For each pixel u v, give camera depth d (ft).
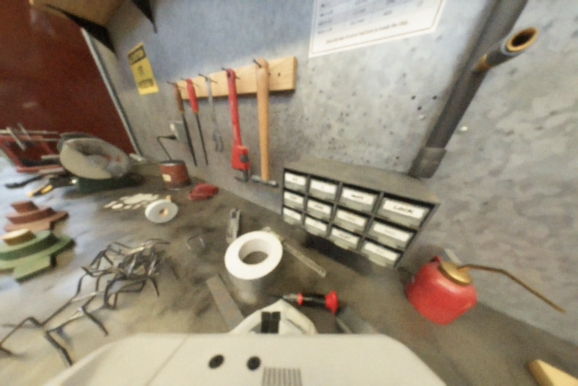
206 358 0.245
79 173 1.695
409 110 0.814
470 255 0.896
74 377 0.192
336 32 0.863
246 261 1.126
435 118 0.770
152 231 1.359
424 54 0.713
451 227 0.898
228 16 1.218
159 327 0.736
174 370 0.222
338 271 1.097
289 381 0.219
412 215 0.593
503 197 0.738
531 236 0.733
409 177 0.826
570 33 0.515
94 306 0.799
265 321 0.404
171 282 0.944
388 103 0.853
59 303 0.801
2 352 0.593
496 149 0.696
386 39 0.761
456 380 0.638
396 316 0.849
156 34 1.863
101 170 1.829
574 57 0.525
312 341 0.301
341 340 0.311
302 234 1.456
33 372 0.585
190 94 1.604
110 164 1.850
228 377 0.218
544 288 0.773
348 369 0.247
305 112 1.148
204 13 1.341
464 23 0.623
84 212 1.555
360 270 1.117
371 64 0.833
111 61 3.079
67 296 0.834
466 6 0.606
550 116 0.591
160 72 2.142
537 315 0.826
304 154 1.290
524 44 0.418
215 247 1.233
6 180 2.126
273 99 1.264
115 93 3.732
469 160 0.757
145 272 0.909
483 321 0.854
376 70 0.830
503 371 0.672
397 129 0.873
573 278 0.707
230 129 1.727
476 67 0.550
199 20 1.401
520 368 0.685
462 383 0.631
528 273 0.785
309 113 1.134
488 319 0.865
